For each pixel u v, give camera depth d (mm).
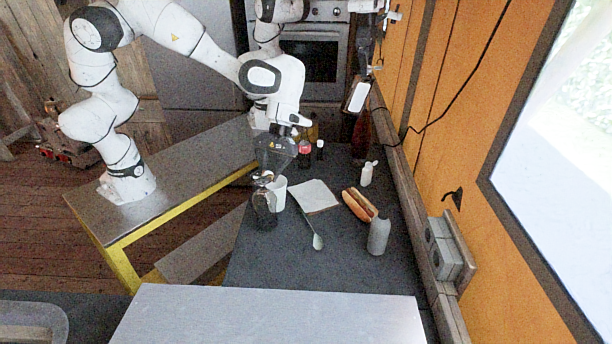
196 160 1334
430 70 1031
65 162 2684
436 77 976
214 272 1562
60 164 2779
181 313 603
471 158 726
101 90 874
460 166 782
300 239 893
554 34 474
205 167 1291
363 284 773
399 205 1013
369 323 589
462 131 780
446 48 897
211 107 2043
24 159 2842
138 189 1110
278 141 825
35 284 1787
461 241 692
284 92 795
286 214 976
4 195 2428
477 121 704
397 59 1490
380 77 1914
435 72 987
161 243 2040
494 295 614
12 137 2797
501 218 596
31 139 3081
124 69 2560
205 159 1340
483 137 675
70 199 1123
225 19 1703
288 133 879
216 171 1268
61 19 2925
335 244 878
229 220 1780
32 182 2564
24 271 1859
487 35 676
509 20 596
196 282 1480
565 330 437
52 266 1889
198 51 789
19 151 2954
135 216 1054
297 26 1706
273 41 1279
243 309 610
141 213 1066
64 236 2086
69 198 1128
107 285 1784
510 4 595
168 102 2036
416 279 786
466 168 749
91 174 2658
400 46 1442
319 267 814
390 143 1206
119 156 1018
